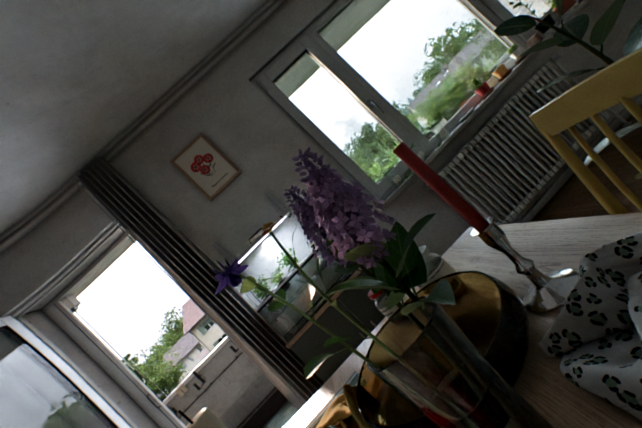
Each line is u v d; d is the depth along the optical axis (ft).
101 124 6.963
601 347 1.272
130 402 8.422
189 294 7.420
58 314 8.646
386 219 0.924
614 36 9.009
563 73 8.867
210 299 7.232
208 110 8.313
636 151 7.288
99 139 7.252
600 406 1.144
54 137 6.319
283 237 8.115
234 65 8.451
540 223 2.330
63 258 7.823
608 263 1.435
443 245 8.291
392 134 8.649
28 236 7.833
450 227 8.341
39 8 4.717
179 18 6.435
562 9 8.690
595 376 1.140
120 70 6.295
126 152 8.119
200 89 8.352
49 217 7.893
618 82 2.343
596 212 6.587
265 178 8.227
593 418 1.133
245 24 8.016
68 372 7.503
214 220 8.072
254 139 8.304
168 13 6.155
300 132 8.378
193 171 8.098
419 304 0.941
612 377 1.098
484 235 1.690
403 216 8.309
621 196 6.414
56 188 7.392
